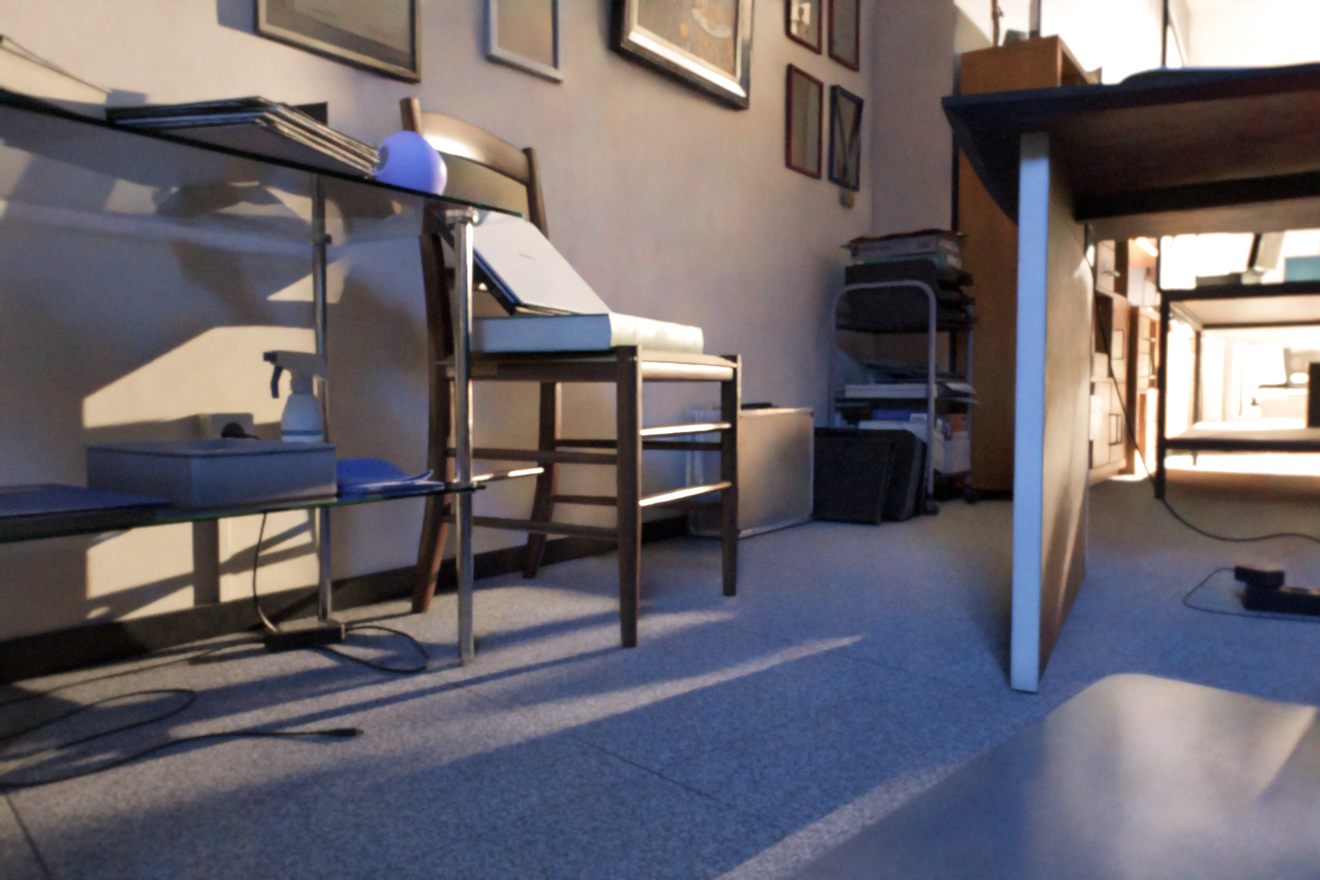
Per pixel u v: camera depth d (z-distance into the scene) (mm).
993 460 3378
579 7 2184
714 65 2609
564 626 1574
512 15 1998
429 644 1460
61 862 782
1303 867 777
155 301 1417
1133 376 4471
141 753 1010
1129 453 4493
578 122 2192
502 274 1522
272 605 1575
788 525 2722
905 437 2858
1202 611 1690
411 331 1811
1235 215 1745
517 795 913
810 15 3113
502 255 1596
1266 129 1177
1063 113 1113
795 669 1331
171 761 996
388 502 1778
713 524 2517
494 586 1898
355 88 1694
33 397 1287
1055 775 963
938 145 3431
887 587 1894
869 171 3559
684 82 2518
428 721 1118
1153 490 3804
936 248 3021
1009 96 1107
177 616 1445
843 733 1081
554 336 1458
